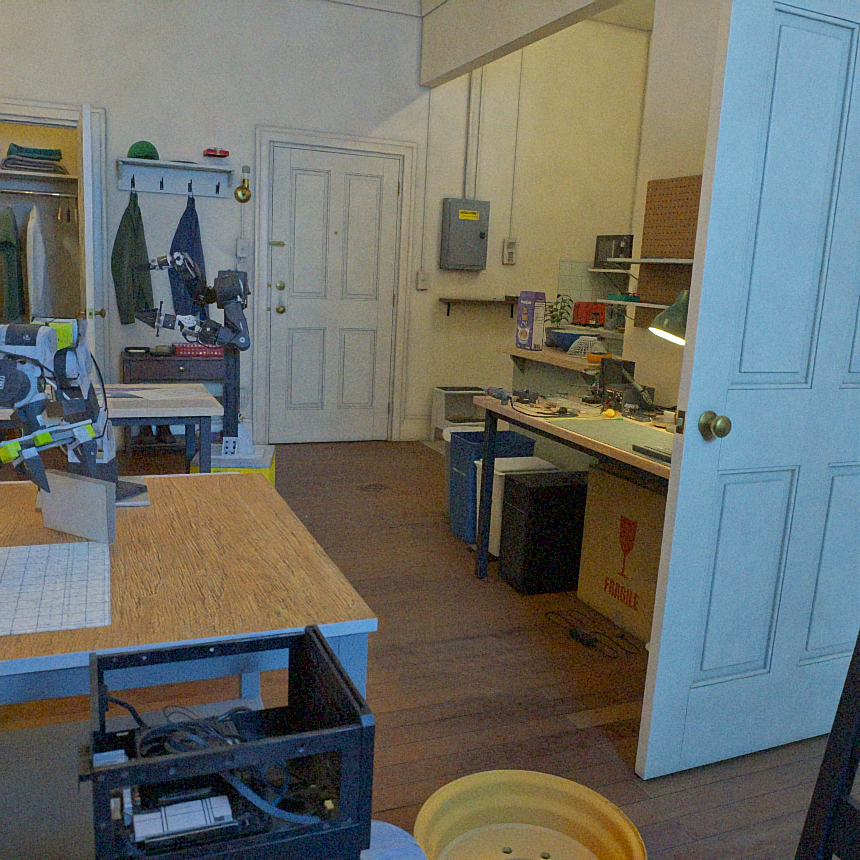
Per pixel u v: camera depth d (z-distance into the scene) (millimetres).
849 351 2140
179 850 814
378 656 2771
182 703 2408
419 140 5836
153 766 735
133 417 3001
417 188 5902
